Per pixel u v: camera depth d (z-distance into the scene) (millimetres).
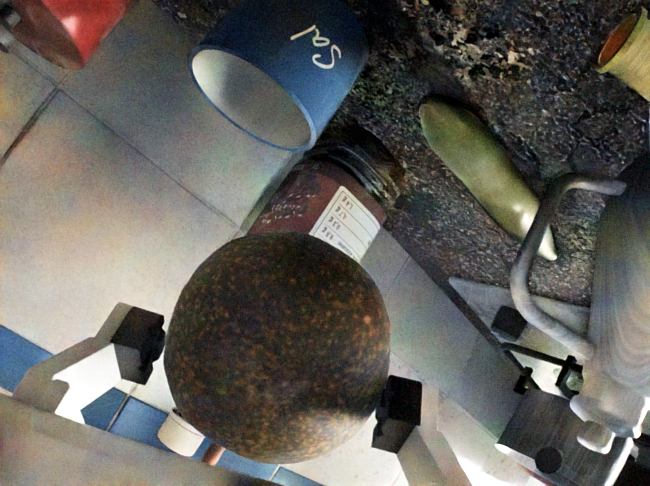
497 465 815
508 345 589
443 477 117
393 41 260
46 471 92
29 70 321
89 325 394
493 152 266
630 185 218
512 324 500
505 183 278
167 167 402
